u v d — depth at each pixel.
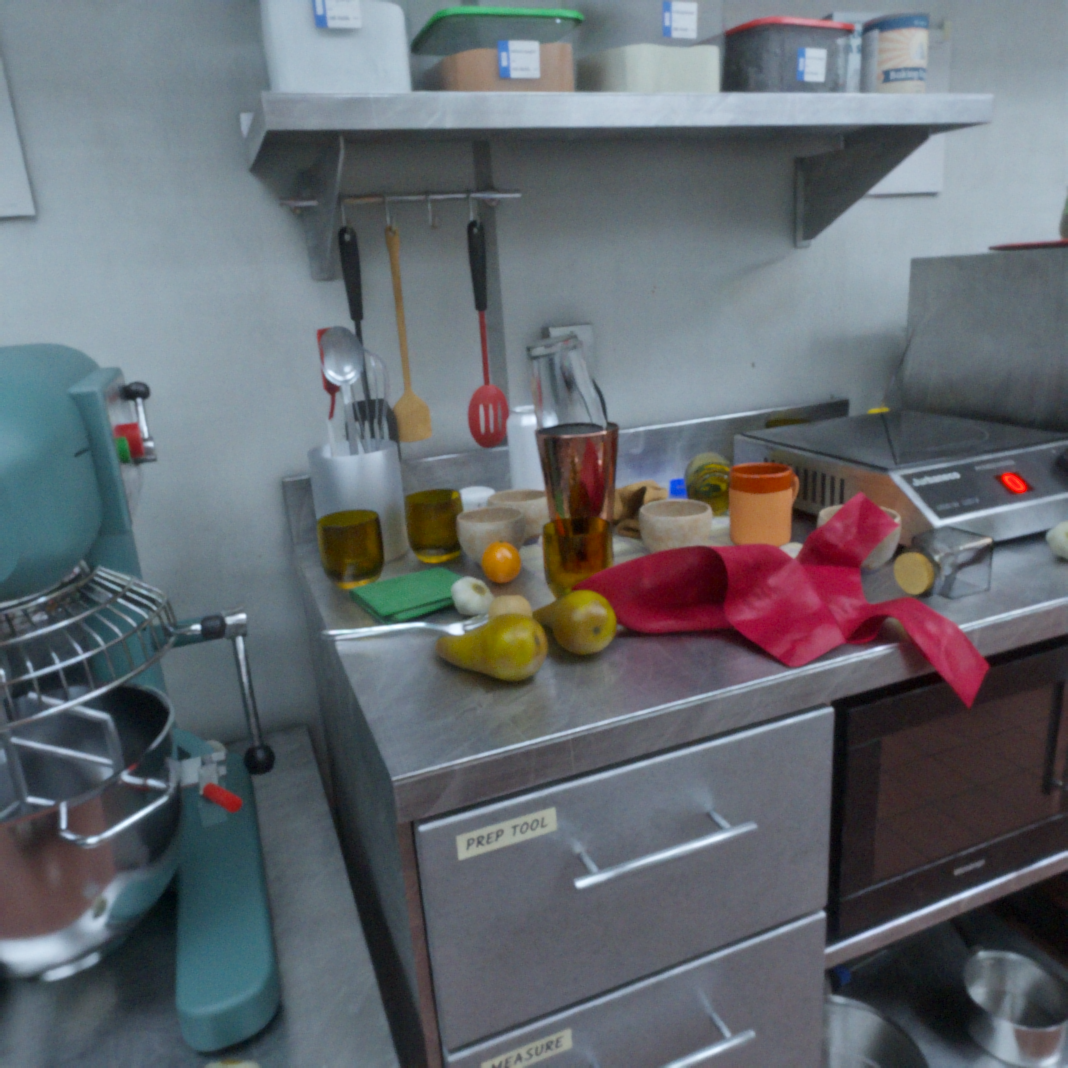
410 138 1.155
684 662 0.787
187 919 0.849
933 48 1.451
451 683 0.779
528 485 1.223
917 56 1.155
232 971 0.779
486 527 1.043
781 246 1.445
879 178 1.273
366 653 0.856
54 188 1.050
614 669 0.783
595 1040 0.777
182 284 1.128
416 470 1.286
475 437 1.275
